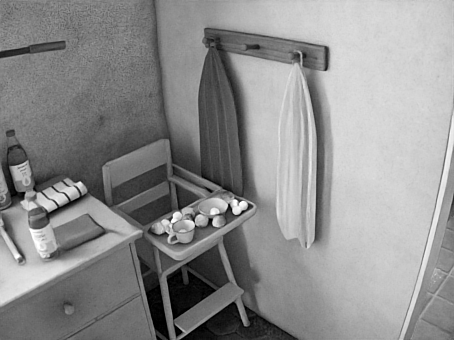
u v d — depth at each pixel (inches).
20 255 50.76
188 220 61.76
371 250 59.42
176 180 77.53
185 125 80.51
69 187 62.92
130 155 70.61
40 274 48.69
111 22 69.29
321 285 69.76
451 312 80.16
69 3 63.27
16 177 62.24
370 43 47.92
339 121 55.63
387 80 48.19
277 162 63.52
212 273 93.68
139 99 78.63
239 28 61.92
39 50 53.54
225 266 76.97
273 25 57.31
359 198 57.80
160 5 72.74
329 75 54.01
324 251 66.47
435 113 45.15
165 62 77.82
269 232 74.54
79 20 65.32
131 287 59.39
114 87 74.18
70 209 60.89
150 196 77.08
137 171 72.61
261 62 61.50
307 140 57.56
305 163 59.13
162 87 81.32
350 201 59.17
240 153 72.26
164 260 69.37
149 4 72.89
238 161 69.74
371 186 55.60
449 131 44.70
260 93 64.01
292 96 56.75
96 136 74.88
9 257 51.56
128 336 61.94
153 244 61.46
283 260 74.59
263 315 85.67
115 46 71.32
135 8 71.15
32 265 50.16
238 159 69.58
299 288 74.20
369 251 59.76
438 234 52.11
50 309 50.64
